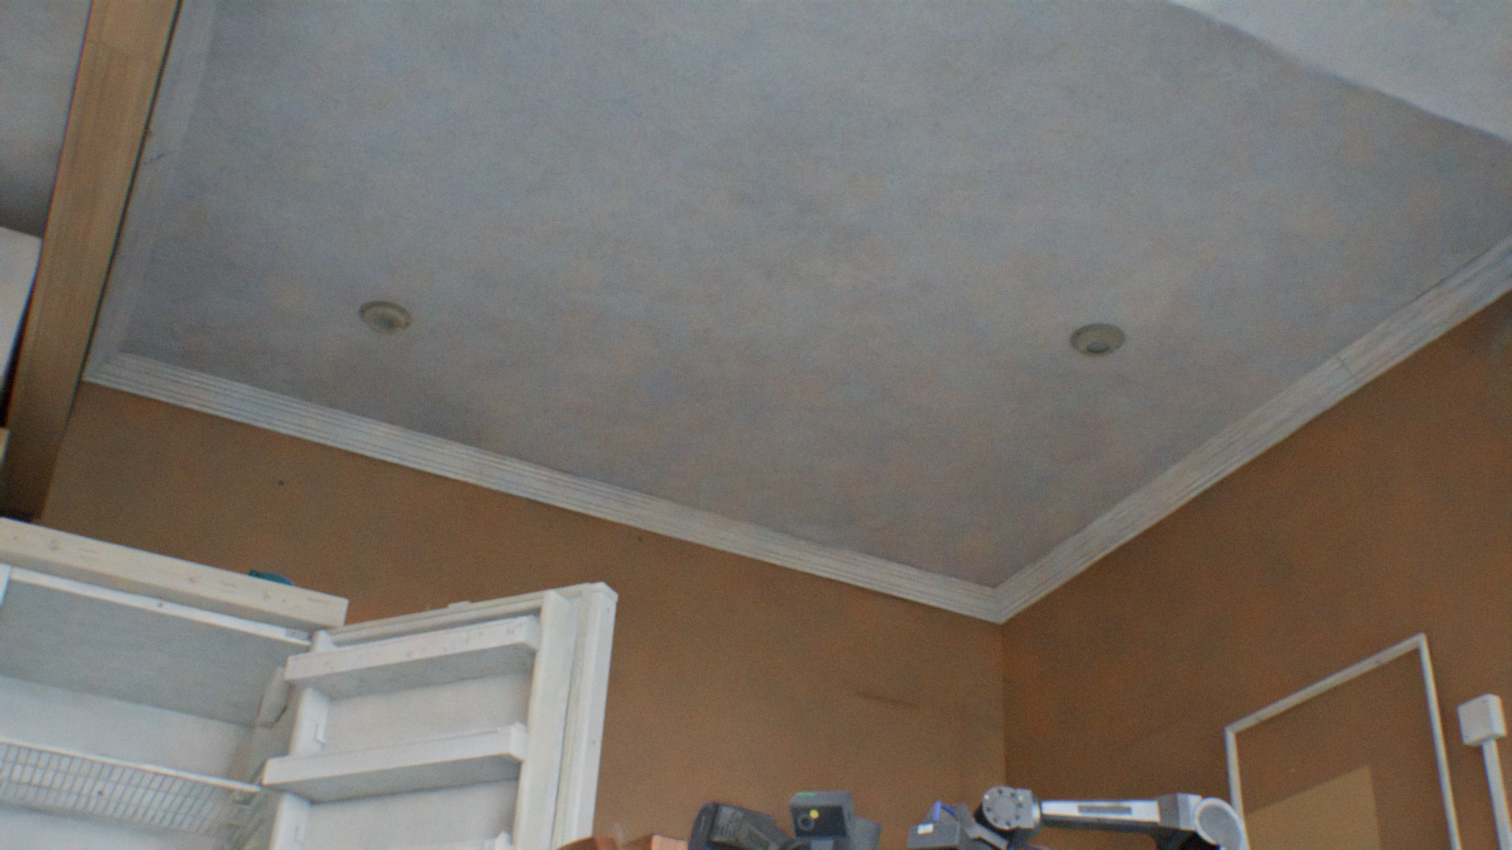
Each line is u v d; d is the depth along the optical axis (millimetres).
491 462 4070
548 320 3579
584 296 3497
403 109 3044
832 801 1934
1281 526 3608
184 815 3326
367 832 2772
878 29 2805
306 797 2832
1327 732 3316
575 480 4135
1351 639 3325
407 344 3689
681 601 4166
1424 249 3202
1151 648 3910
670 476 4109
